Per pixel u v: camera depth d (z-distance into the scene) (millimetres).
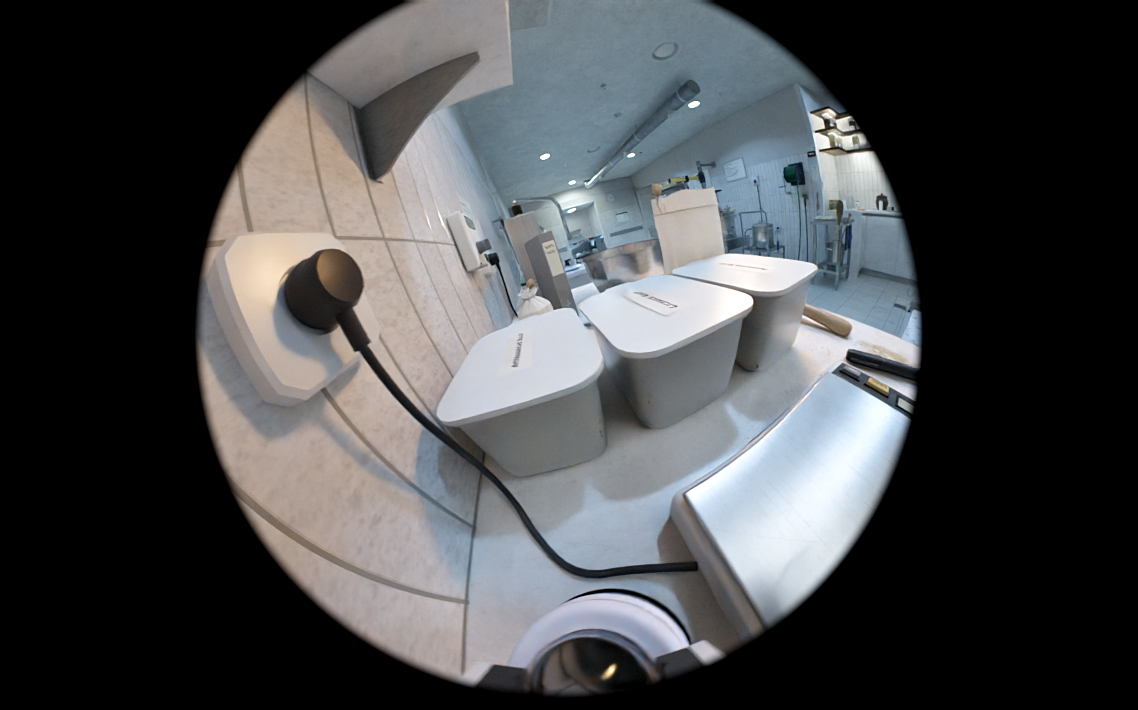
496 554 116
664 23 507
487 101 1202
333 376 70
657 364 200
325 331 86
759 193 2155
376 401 112
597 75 1142
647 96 1520
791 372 160
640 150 3366
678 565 72
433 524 105
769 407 145
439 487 133
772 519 51
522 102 1364
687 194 262
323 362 66
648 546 98
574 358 154
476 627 61
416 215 241
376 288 143
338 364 75
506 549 120
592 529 123
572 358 155
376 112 117
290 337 50
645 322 167
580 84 1252
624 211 5896
